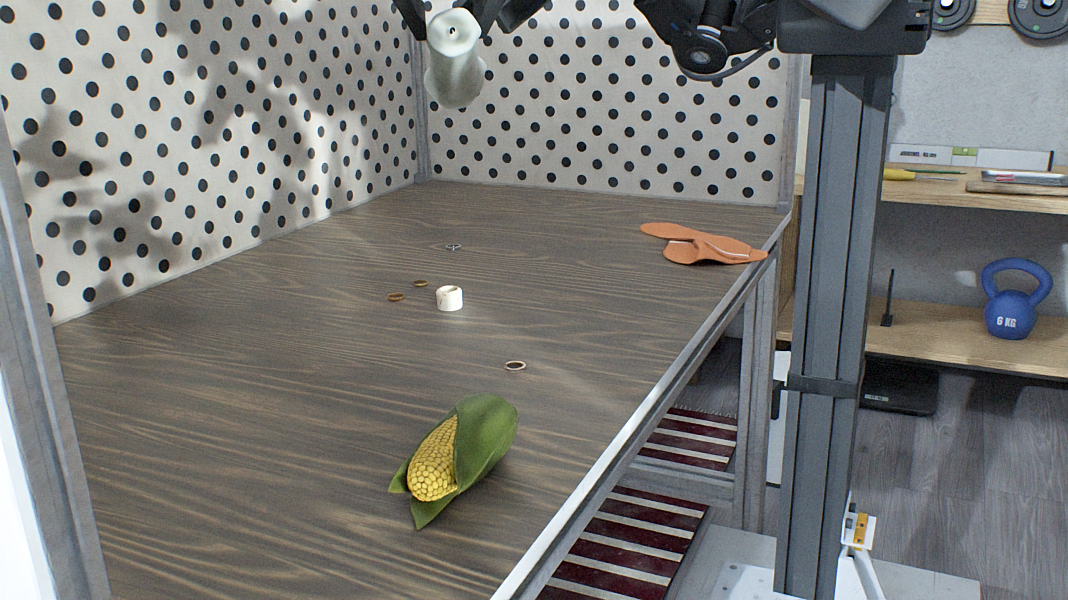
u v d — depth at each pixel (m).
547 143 1.718
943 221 2.625
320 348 1.039
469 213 1.590
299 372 0.978
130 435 0.854
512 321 1.103
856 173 0.777
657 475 1.783
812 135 0.772
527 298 1.177
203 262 1.337
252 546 0.684
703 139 1.591
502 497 0.738
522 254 1.357
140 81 1.196
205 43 1.289
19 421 0.281
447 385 0.939
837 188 0.778
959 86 2.496
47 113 1.081
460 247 1.383
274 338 1.071
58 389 0.293
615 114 1.643
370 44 1.640
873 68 0.735
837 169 0.773
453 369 0.975
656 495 2.105
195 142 1.295
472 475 0.722
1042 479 2.137
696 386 2.650
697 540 1.946
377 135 1.694
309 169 1.529
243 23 1.351
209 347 1.050
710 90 1.558
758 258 1.297
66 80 1.098
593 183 1.705
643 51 1.585
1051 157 2.361
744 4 1.000
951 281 2.669
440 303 1.141
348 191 1.634
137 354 1.036
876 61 0.732
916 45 0.683
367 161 1.675
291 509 0.730
